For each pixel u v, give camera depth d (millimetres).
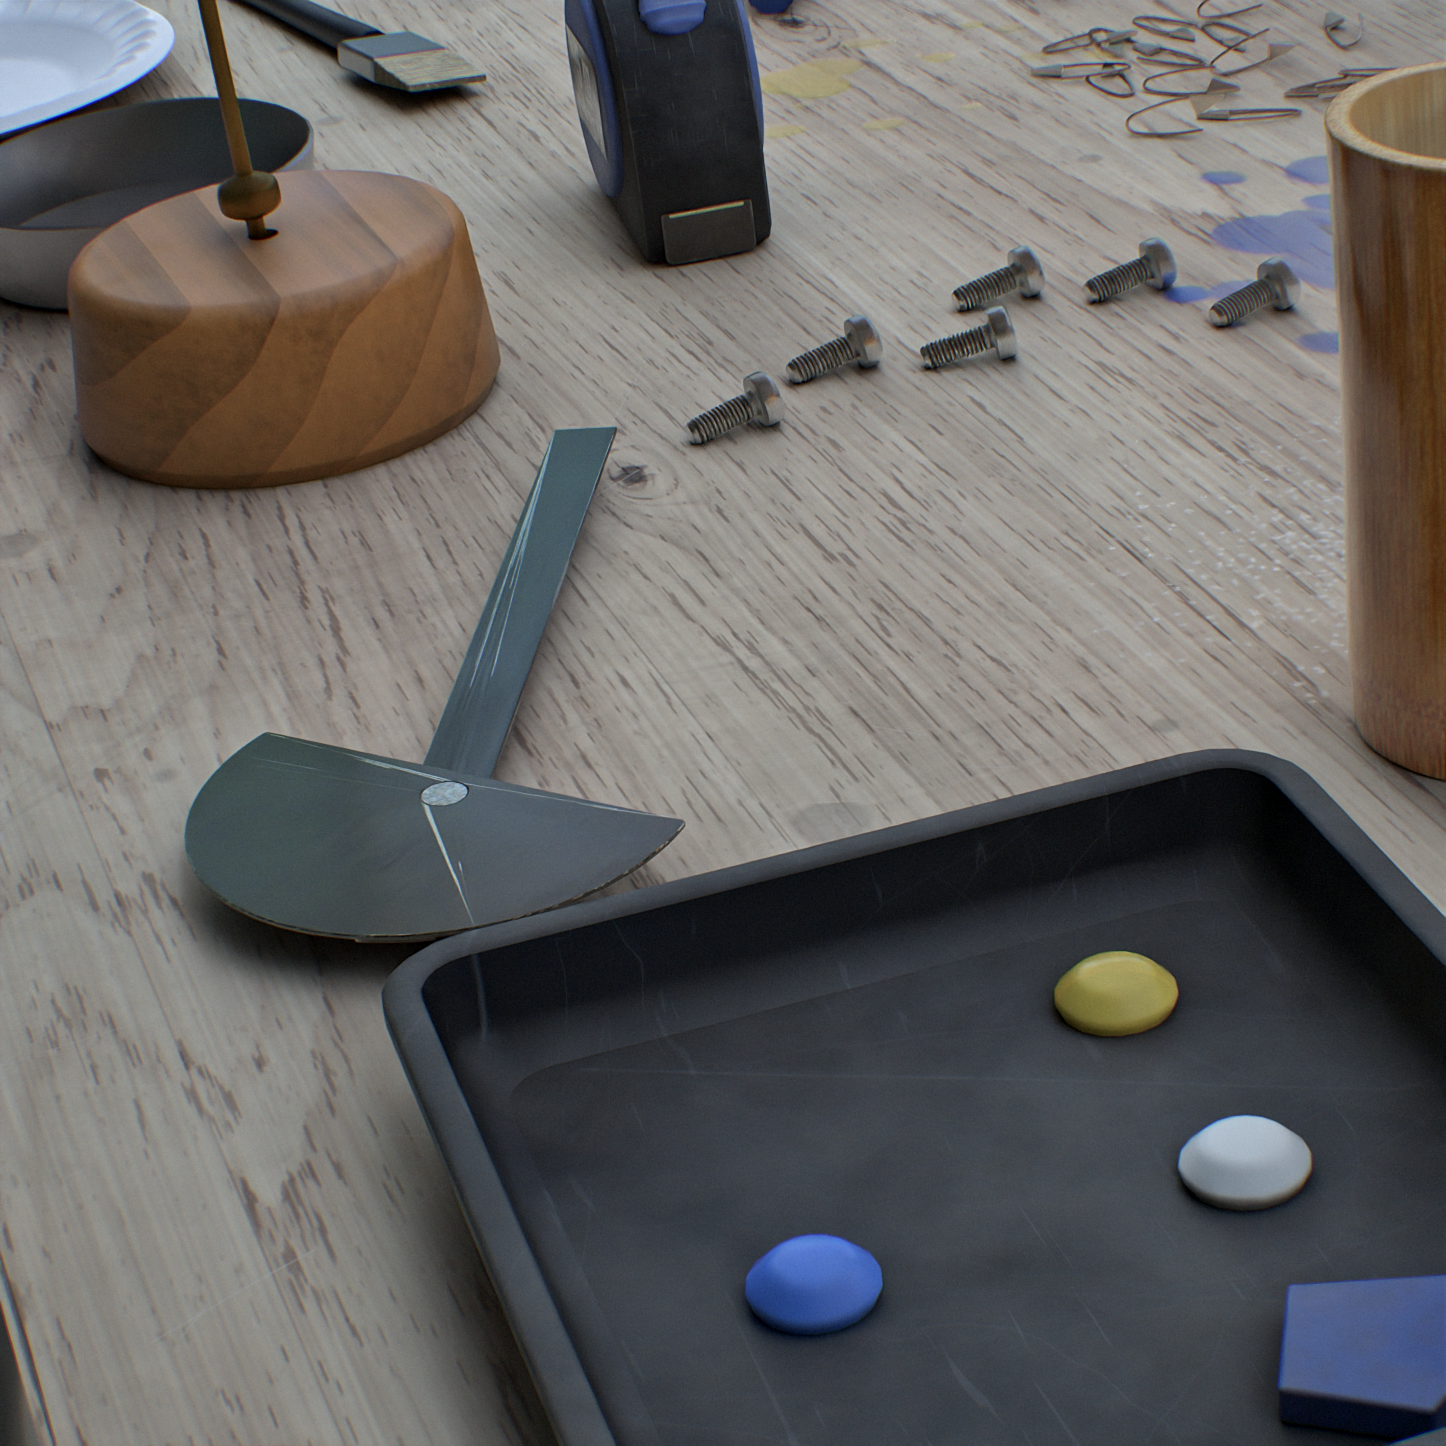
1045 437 721
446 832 585
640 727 629
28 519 739
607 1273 483
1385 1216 475
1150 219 824
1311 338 752
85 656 679
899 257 818
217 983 568
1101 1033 521
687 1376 461
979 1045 522
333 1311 488
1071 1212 484
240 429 733
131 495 744
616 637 661
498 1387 469
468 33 1013
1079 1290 468
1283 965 532
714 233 825
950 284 800
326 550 709
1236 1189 479
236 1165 522
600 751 623
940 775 603
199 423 734
